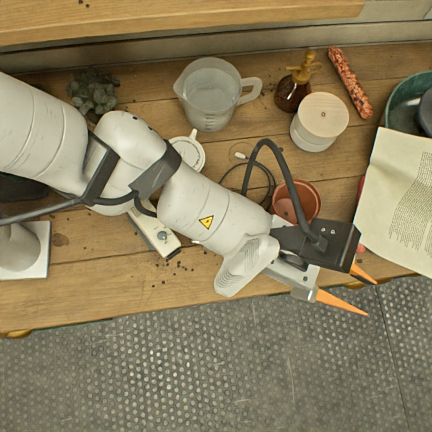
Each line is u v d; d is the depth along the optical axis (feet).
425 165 2.603
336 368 5.284
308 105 2.763
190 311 5.381
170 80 3.066
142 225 2.251
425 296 5.629
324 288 5.161
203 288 2.630
